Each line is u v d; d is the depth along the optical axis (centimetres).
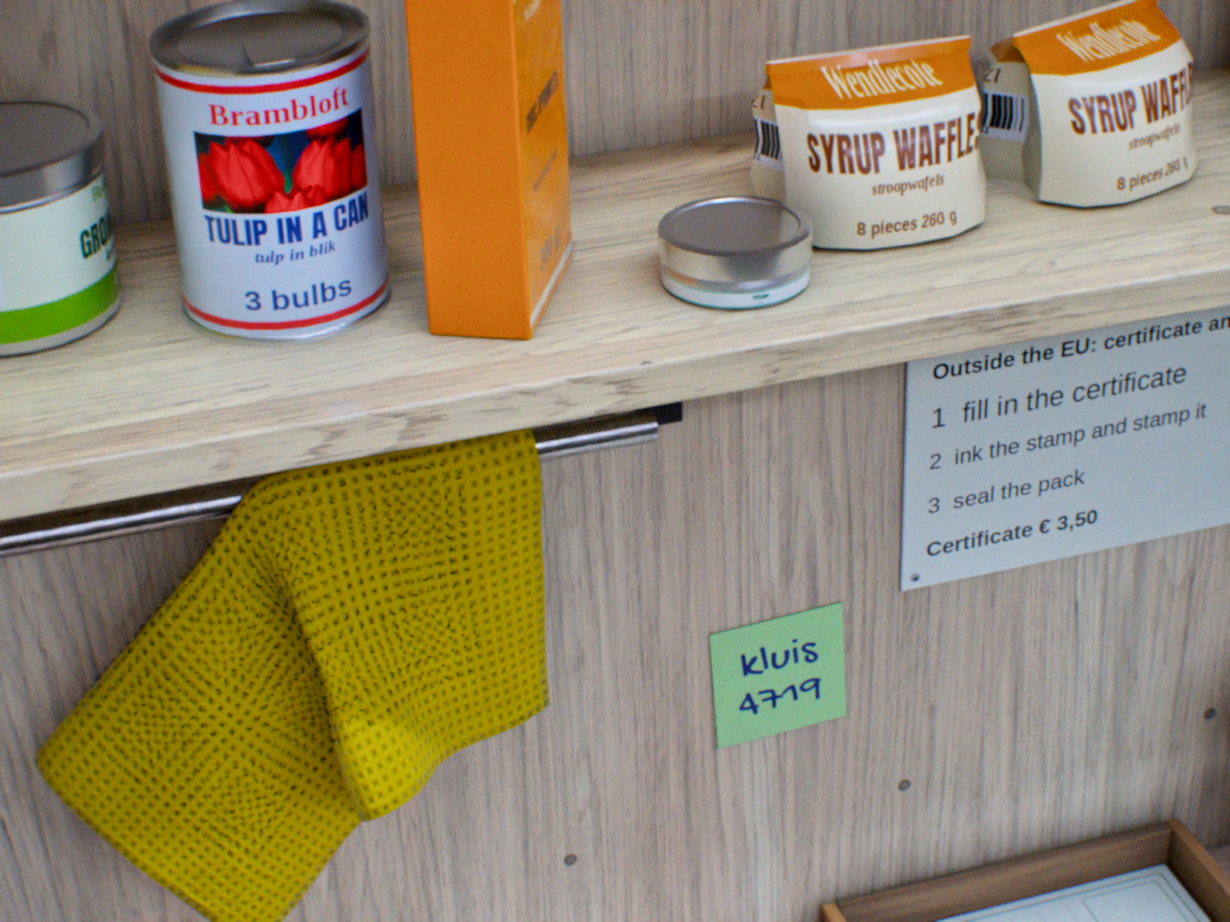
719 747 132.0
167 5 103.6
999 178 108.5
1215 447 132.9
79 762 112.9
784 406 123.1
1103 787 142.7
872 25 114.6
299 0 97.5
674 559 125.4
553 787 129.9
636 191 108.9
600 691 127.9
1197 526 135.2
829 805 136.6
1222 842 148.3
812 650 130.8
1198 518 135.0
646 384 94.1
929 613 132.3
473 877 131.1
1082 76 104.0
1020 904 141.9
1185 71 106.4
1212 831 147.5
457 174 92.7
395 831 128.0
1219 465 133.6
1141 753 142.4
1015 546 131.7
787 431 123.9
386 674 111.4
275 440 90.2
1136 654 138.6
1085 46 105.2
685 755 131.6
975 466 128.3
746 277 96.6
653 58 111.9
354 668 109.9
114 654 117.7
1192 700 141.7
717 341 95.2
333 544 110.2
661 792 132.3
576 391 93.3
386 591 111.8
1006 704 137.2
